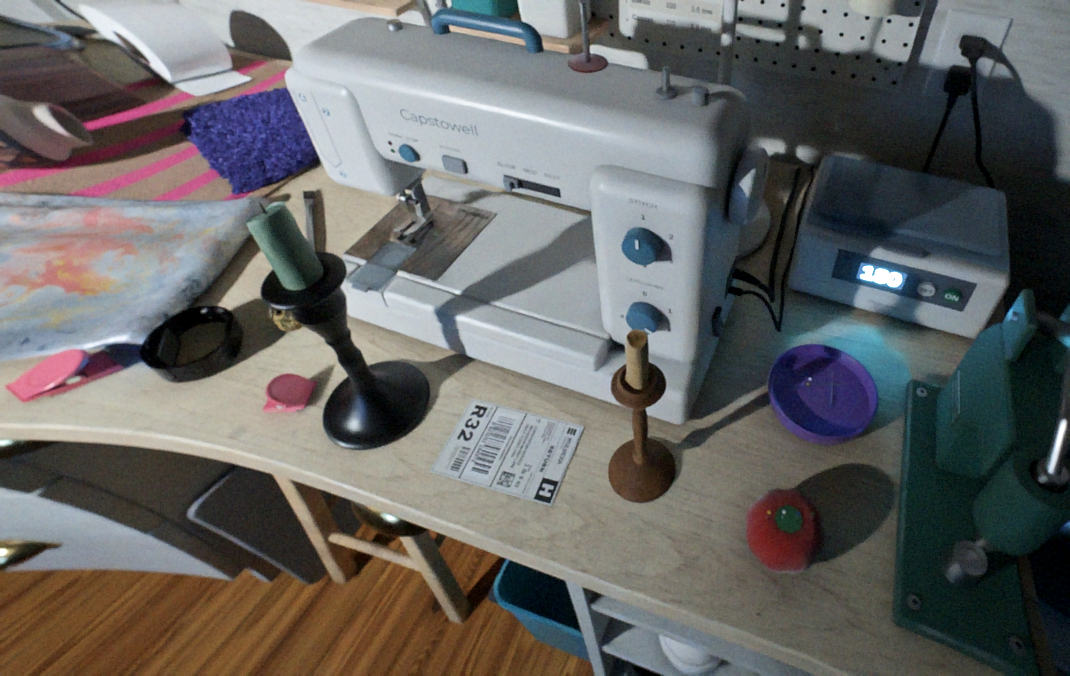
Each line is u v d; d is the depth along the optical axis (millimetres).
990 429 413
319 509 1056
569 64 476
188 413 562
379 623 1175
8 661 1222
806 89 823
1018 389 402
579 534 490
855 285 649
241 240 714
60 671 1199
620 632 753
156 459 952
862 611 455
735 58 801
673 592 461
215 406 566
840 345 640
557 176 467
